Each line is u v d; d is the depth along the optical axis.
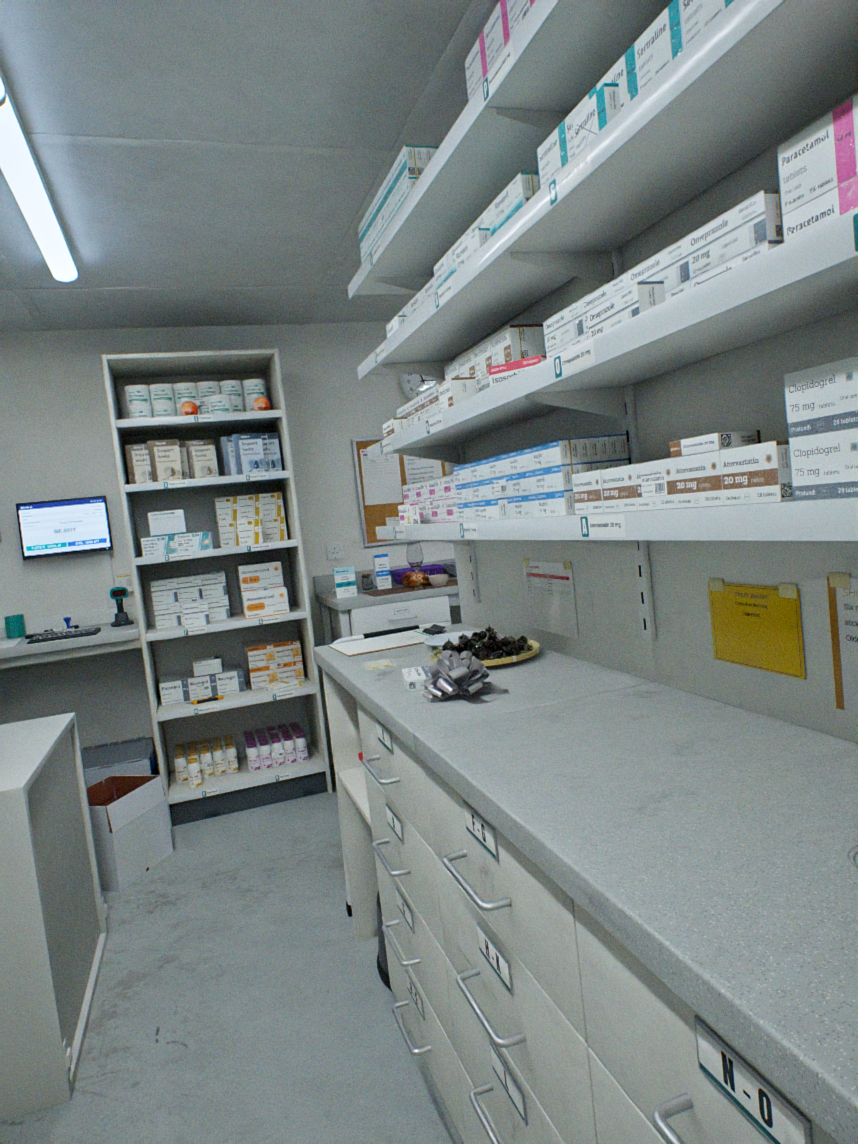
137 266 2.809
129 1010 2.073
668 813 0.833
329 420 3.924
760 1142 0.551
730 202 1.074
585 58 1.149
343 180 2.288
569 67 1.169
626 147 0.936
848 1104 0.434
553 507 1.357
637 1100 0.721
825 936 0.584
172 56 1.611
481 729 1.224
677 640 1.324
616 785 0.929
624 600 1.470
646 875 0.706
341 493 3.957
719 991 0.539
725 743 1.034
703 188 1.094
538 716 1.261
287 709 3.894
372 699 1.521
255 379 3.572
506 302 1.598
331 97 1.834
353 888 2.272
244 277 3.062
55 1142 1.638
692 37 0.888
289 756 3.608
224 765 3.580
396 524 4.046
